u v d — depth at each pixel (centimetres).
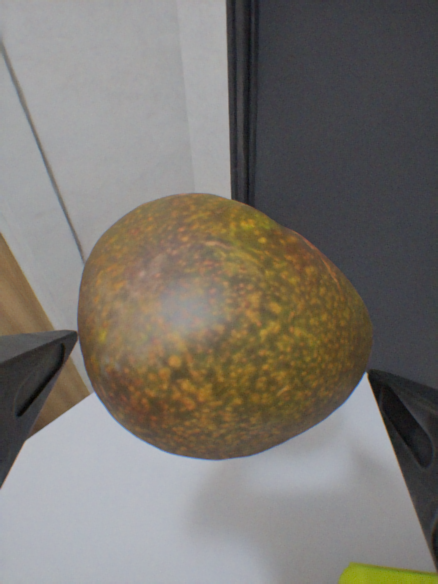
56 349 9.8
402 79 26.3
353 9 26.3
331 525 35.0
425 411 8.3
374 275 36.9
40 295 71.0
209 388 8.1
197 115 69.2
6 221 59.9
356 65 28.1
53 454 40.8
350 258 38.0
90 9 52.2
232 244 8.7
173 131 71.1
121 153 66.4
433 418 8.0
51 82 53.7
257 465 38.9
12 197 56.7
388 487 36.8
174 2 59.1
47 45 51.1
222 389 8.1
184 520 35.9
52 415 95.1
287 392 8.5
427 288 33.2
